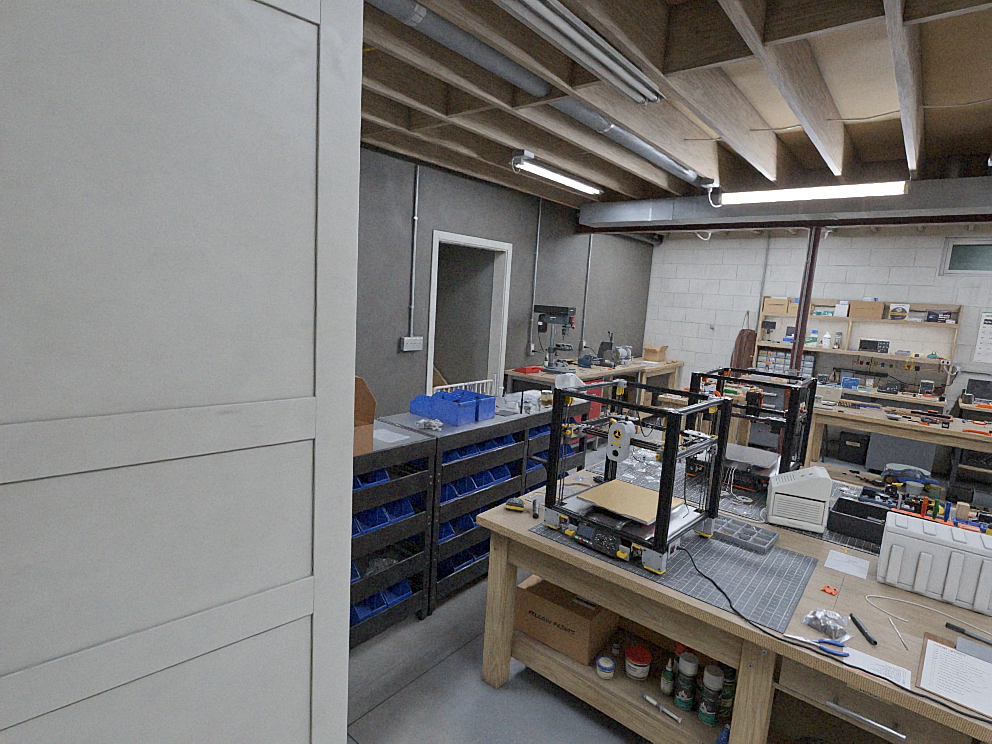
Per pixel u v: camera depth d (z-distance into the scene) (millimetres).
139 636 652
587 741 2014
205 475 680
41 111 525
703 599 1654
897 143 3771
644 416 7054
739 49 2052
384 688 2217
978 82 2735
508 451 3040
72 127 542
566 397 2013
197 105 612
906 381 5954
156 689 679
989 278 5457
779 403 6165
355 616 2424
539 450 3294
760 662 1551
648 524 1865
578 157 4033
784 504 2225
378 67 2578
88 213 561
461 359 5655
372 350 4068
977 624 1614
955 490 4084
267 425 719
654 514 1929
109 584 626
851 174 3976
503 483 3047
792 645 1458
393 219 4043
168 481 652
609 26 1877
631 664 2052
